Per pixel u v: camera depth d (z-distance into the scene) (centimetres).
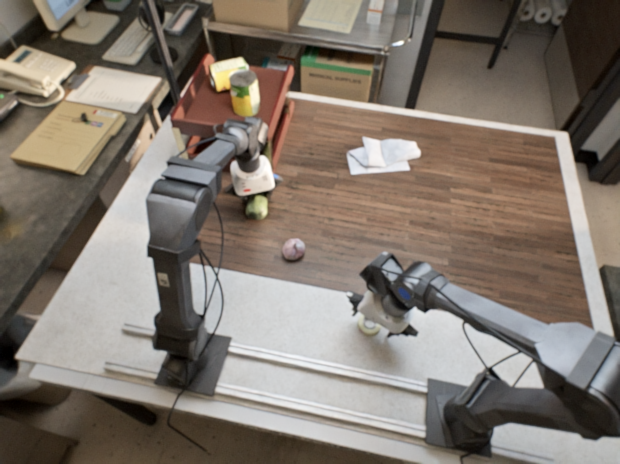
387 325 82.5
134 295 99.0
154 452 154.6
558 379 47.8
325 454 156.0
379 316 77.1
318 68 173.3
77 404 163.2
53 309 96.4
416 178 124.0
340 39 163.6
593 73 233.2
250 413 85.1
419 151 127.7
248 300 99.3
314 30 166.7
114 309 96.8
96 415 161.2
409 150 127.1
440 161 128.4
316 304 99.3
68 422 159.5
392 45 156.4
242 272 103.5
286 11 156.7
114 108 152.8
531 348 51.3
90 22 182.6
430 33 204.6
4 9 162.0
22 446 123.5
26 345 91.4
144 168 122.6
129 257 105.0
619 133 223.8
